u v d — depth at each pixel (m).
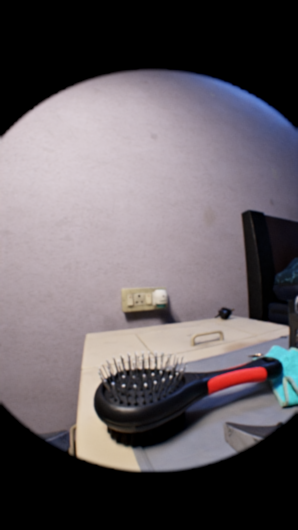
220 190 0.859
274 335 0.397
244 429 0.072
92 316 0.623
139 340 0.428
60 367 0.573
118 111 0.714
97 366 0.294
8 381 0.510
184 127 0.823
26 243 0.569
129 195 0.702
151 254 0.713
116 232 0.674
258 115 1.063
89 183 0.653
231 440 0.078
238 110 0.989
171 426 0.143
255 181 0.955
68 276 0.607
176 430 0.146
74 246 0.621
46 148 0.607
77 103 0.655
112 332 0.506
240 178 0.915
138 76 0.768
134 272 0.685
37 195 0.590
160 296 0.609
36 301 0.567
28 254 0.569
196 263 0.779
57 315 0.586
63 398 0.565
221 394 0.199
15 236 0.558
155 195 0.739
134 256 0.690
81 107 0.660
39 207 0.590
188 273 0.762
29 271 0.567
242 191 0.910
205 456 0.113
